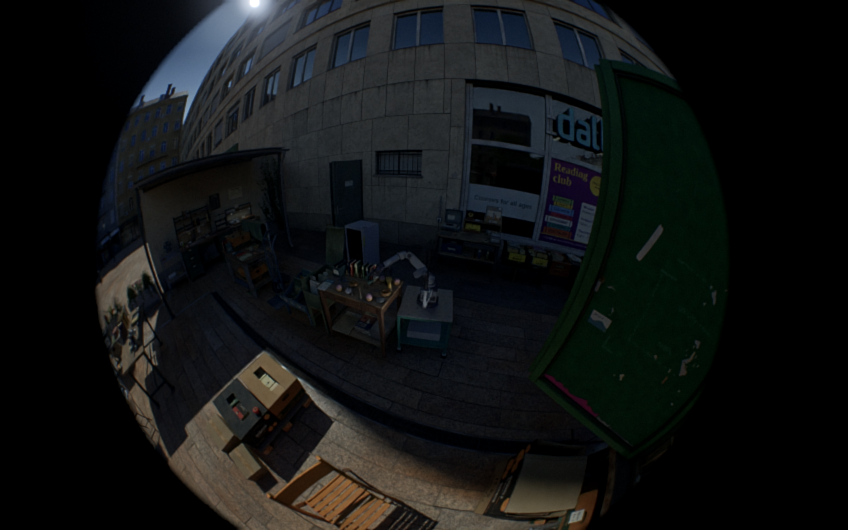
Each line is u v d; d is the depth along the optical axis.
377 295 1.882
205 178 2.984
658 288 0.246
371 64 3.321
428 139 3.829
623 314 0.366
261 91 4.539
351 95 3.859
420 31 2.651
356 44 3.191
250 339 1.966
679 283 0.166
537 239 4.007
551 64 2.014
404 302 2.058
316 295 2.058
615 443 0.217
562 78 2.088
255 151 2.888
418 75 3.205
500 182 6.931
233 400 0.917
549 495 0.263
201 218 3.182
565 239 3.764
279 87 4.269
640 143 0.212
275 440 0.940
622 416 0.264
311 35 3.031
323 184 5.233
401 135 3.977
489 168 6.893
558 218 3.669
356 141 4.377
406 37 2.833
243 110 5.303
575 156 5.283
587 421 0.401
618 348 0.369
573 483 0.256
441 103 3.382
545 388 0.630
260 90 4.524
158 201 1.662
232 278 3.000
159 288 1.384
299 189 5.642
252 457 0.623
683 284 0.150
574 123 2.579
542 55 1.976
